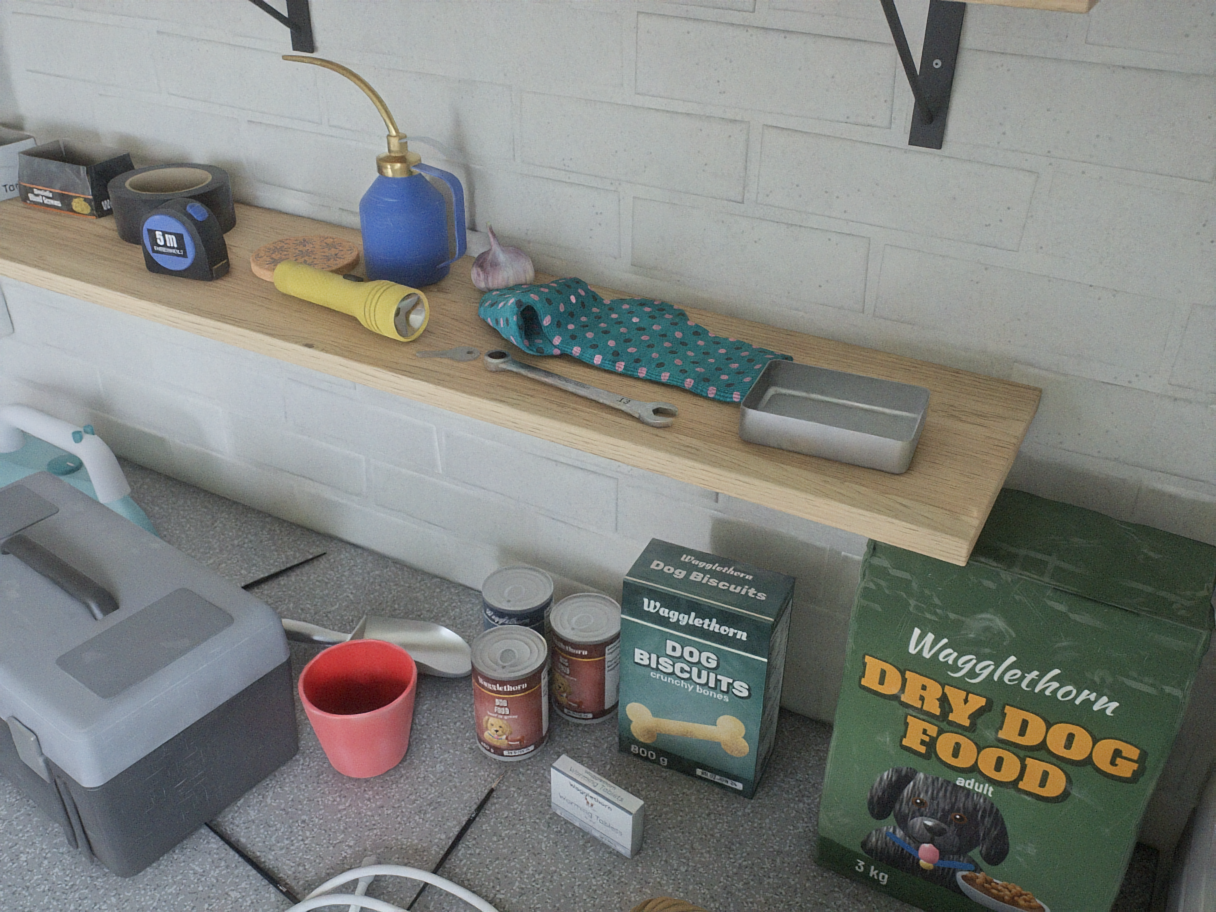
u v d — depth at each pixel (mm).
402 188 987
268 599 1301
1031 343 866
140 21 1172
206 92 1168
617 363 883
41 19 1240
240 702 1001
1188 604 739
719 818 1039
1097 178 790
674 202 963
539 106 982
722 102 897
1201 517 861
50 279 1049
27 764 958
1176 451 848
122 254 1084
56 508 1136
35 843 1007
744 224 938
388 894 966
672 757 1077
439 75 1020
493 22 968
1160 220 782
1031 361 874
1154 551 782
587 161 983
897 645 835
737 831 1026
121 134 1263
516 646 1079
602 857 1000
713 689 1010
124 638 970
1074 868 851
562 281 945
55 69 1266
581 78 951
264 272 1030
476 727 1103
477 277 994
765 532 1076
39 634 976
